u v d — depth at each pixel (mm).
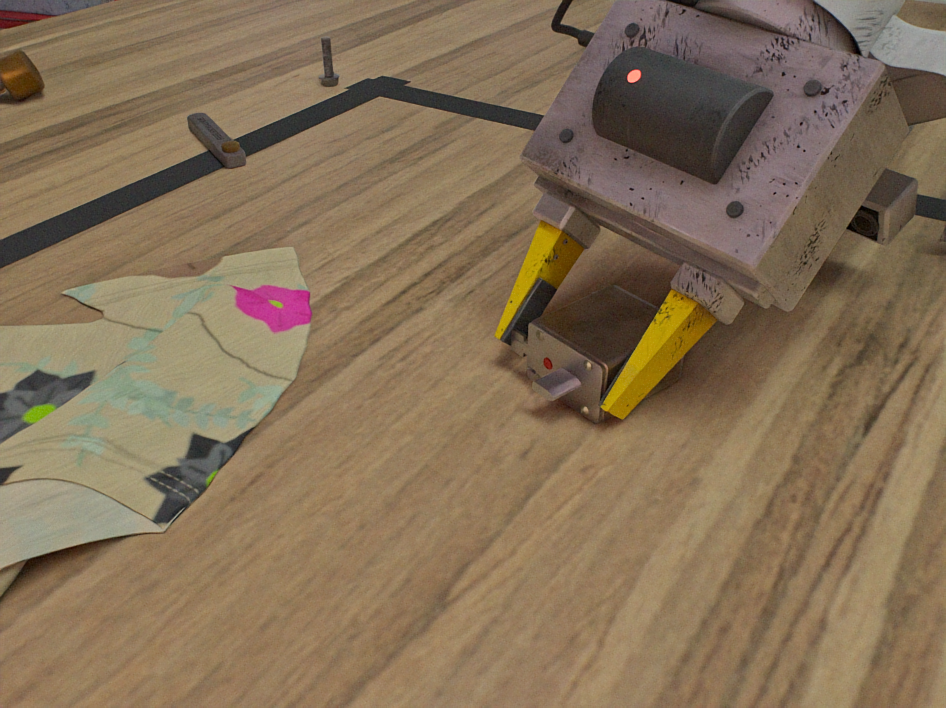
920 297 457
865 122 332
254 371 407
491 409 387
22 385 401
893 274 476
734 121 332
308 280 478
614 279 475
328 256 500
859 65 326
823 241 355
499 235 518
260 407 386
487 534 327
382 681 278
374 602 303
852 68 328
